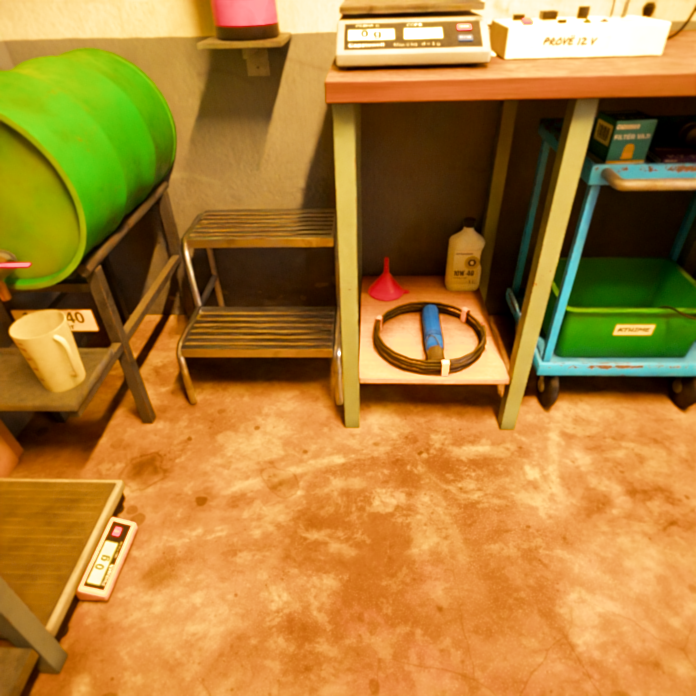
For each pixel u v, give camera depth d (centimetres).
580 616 98.7
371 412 145.2
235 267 175.7
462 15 95.8
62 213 101.9
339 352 135.9
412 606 101.1
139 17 131.4
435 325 139.1
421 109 142.2
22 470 131.7
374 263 172.6
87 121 106.2
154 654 95.3
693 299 136.5
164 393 154.2
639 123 102.1
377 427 140.4
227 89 141.0
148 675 92.5
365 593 103.4
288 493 123.6
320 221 146.6
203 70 138.3
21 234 105.1
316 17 129.8
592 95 84.3
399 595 102.9
